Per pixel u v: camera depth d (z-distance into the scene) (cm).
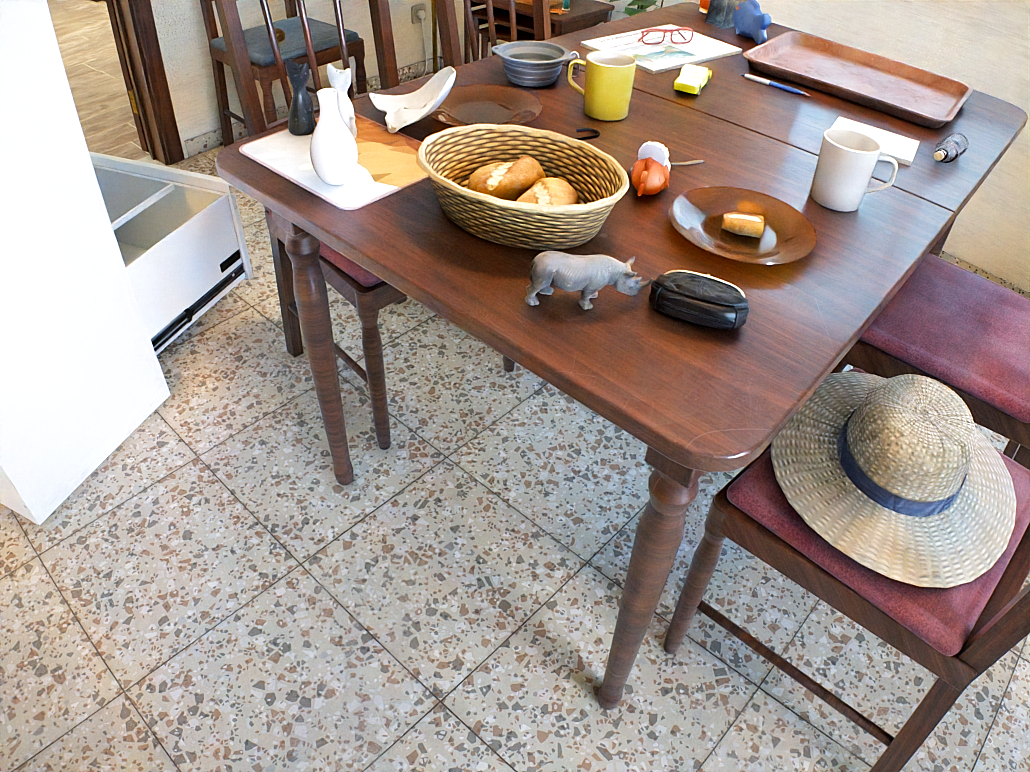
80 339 144.1
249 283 211.9
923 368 123.4
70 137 127.5
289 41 237.0
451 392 180.0
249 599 135.5
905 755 97.5
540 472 161.8
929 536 90.0
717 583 141.4
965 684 83.4
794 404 69.6
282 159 104.7
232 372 183.0
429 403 176.9
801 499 95.3
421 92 118.6
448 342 194.1
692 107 125.0
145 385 166.6
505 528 150.3
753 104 127.9
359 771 112.6
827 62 149.8
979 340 124.9
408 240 89.1
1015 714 118.6
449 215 91.7
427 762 114.3
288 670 125.2
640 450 167.5
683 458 65.6
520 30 273.0
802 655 129.6
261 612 133.6
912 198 103.6
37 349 134.0
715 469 65.4
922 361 123.0
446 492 156.9
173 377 180.9
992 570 89.5
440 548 146.2
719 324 75.8
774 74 139.3
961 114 133.6
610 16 264.9
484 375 184.9
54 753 109.9
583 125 116.8
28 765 107.7
